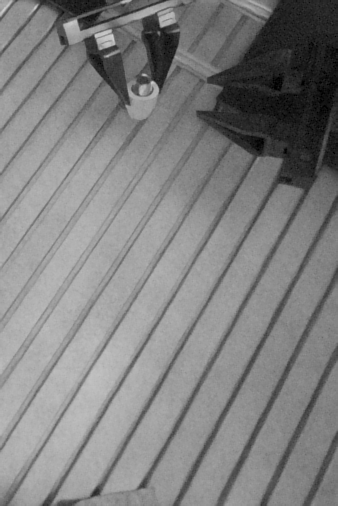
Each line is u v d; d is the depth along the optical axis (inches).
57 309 19.65
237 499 17.37
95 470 17.81
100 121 22.21
